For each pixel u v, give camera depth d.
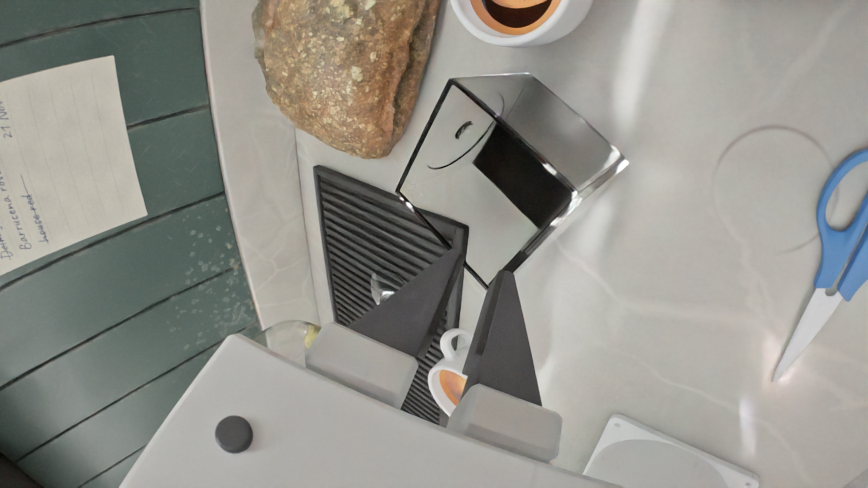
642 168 0.192
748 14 0.125
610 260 0.227
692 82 0.156
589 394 0.280
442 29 0.234
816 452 0.167
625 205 0.207
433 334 0.092
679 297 0.205
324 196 0.403
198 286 0.383
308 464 0.052
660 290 0.212
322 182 0.388
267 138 0.374
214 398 0.055
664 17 0.151
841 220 0.130
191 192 0.336
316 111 0.239
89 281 0.278
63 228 0.243
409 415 0.064
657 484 0.212
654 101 0.173
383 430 0.060
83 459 0.310
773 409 0.183
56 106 0.204
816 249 0.143
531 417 0.078
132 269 0.312
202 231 0.363
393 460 0.057
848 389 0.146
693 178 0.175
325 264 0.454
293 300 0.501
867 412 0.139
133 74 0.245
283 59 0.216
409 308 0.094
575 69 0.192
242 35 0.301
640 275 0.217
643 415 0.253
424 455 0.059
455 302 0.326
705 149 0.165
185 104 0.295
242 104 0.335
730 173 0.161
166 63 0.264
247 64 0.319
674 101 0.166
